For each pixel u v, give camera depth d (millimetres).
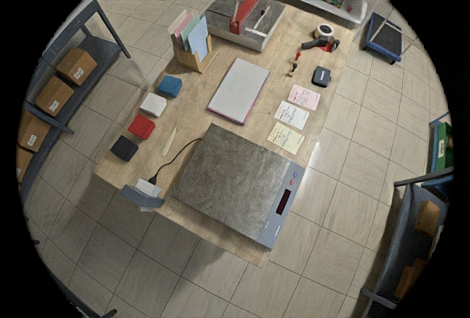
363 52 2140
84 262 1508
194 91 952
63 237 1560
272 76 979
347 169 1749
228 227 725
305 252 1557
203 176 762
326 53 1028
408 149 1807
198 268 1522
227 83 936
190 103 934
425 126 1884
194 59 909
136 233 1589
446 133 1712
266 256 752
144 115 916
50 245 1531
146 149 870
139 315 1406
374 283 1473
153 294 1458
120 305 1422
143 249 1555
